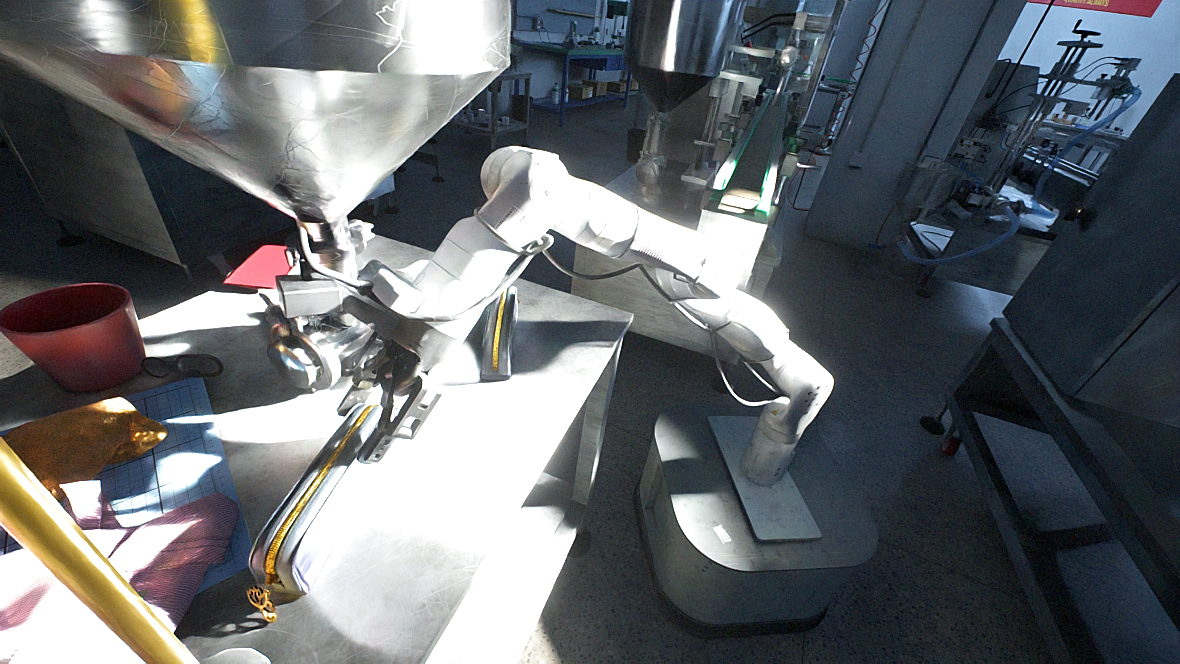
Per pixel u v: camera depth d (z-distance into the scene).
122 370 0.536
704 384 1.819
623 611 1.078
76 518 0.383
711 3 1.412
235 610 0.368
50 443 0.421
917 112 2.825
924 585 1.229
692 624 1.034
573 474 1.383
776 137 1.368
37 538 0.189
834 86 6.388
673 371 1.863
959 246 2.610
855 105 2.961
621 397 1.694
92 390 0.526
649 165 1.780
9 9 0.236
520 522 1.018
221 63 0.261
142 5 0.238
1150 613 1.242
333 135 0.351
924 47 2.672
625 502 1.325
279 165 0.372
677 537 0.976
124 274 1.925
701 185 1.950
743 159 1.360
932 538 1.357
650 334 1.796
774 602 0.990
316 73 0.285
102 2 0.235
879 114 2.909
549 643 1.004
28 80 1.569
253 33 0.259
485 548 0.438
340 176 0.413
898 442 1.685
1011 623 1.171
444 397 0.595
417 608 0.387
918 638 1.112
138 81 0.269
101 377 0.521
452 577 0.412
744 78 1.695
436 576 0.411
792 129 1.643
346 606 0.381
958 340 2.392
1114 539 1.438
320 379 0.546
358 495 0.451
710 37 1.472
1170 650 1.163
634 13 1.502
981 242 2.563
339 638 0.362
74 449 0.432
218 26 0.252
